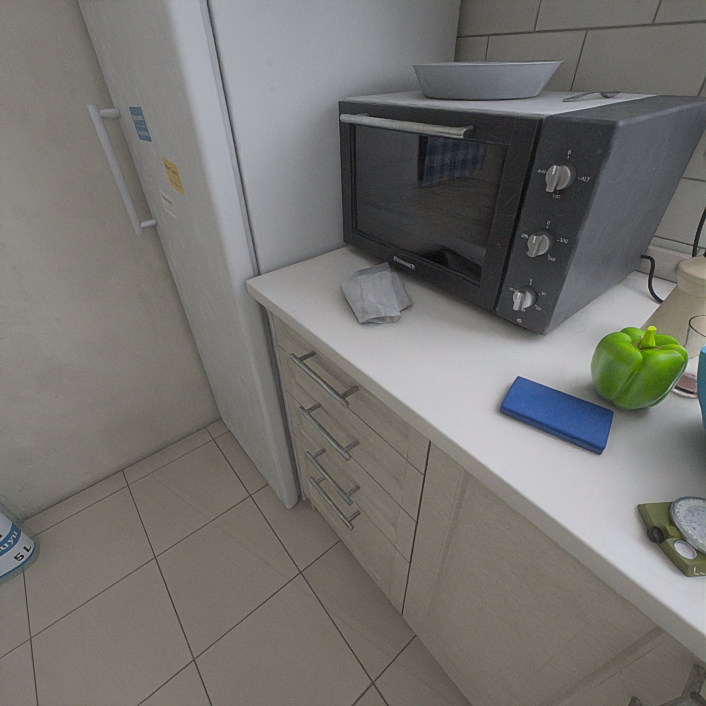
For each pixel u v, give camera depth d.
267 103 0.629
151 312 1.247
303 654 0.995
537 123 0.436
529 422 0.433
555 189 0.434
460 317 0.620
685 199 0.655
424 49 0.771
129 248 1.119
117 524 1.287
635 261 0.668
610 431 0.428
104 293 1.132
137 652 1.006
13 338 1.041
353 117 0.598
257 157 0.660
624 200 0.489
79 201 0.993
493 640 0.625
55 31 0.829
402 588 0.865
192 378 1.466
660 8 0.588
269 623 1.051
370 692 0.933
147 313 1.241
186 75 0.545
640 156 0.454
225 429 1.608
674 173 0.572
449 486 0.539
